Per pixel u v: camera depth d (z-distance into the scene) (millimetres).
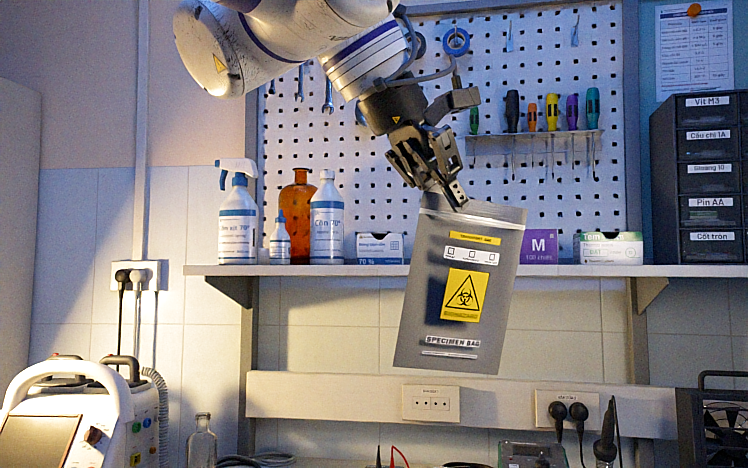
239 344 1520
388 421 1360
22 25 1704
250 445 1451
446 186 730
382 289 1467
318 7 486
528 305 1404
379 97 698
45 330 1615
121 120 1630
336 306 1484
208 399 1521
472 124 1385
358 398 1376
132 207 1602
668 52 1364
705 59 1350
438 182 726
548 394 1283
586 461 1356
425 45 1415
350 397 1380
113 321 1584
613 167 1363
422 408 1326
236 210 1293
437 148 688
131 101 1629
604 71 1384
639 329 1313
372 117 713
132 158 1615
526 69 1415
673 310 1351
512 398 1318
